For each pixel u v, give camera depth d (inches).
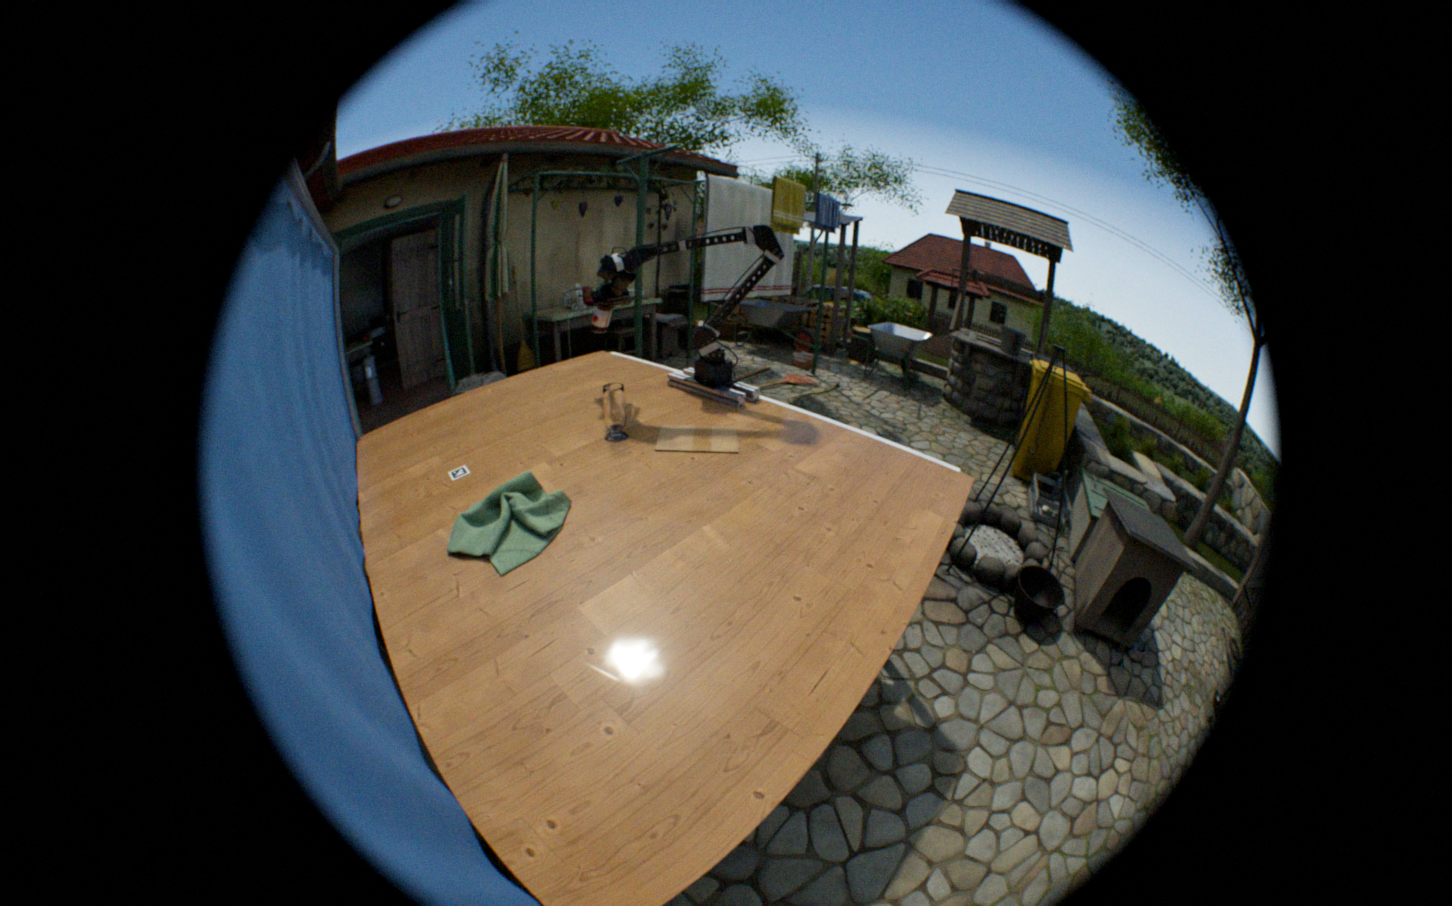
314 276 16.02
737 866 27.12
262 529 5.18
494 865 19.59
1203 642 33.75
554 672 18.32
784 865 27.15
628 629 21.73
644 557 27.19
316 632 7.25
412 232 183.18
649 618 22.63
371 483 30.74
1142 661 40.80
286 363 9.97
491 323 129.66
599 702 17.24
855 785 36.89
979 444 126.52
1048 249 123.64
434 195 86.14
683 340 220.29
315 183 26.29
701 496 33.99
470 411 47.70
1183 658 34.46
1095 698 38.89
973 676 50.02
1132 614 48.22
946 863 23.30
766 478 37.00
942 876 21.47
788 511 32.83
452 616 19.90
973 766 36.00
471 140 81.95
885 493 35.83
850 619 23.24
